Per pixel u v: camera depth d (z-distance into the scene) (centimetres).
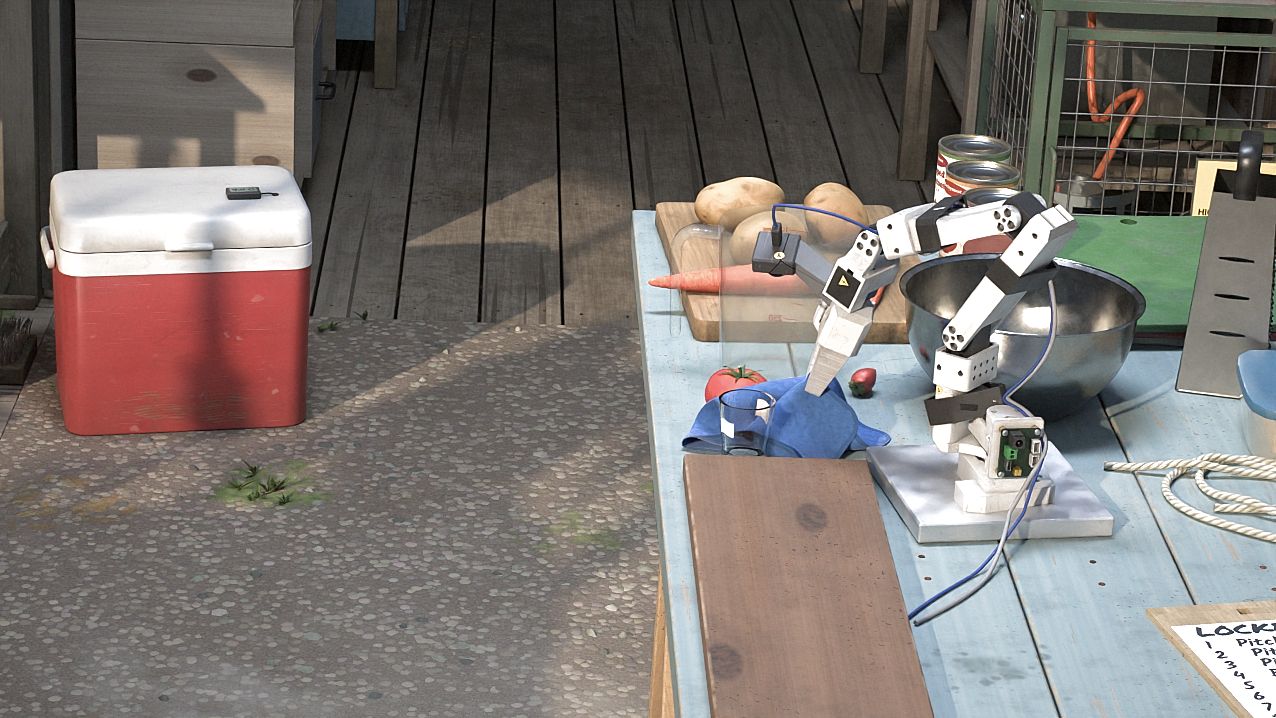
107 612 405.2
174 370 459.8
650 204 578.8
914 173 599.6
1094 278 285.0
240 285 457.3
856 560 242.4
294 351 463.4
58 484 443.5
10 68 496.9
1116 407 281.6
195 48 506.9
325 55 630.8
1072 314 286.9
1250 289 282.1
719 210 314.1
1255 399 269.6
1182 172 520.7
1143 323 295.1
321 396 480.1
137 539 427.1
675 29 699.9
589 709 386.1
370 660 395.8
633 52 679.6
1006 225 248.6
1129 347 275.6
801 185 594.3
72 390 458.3
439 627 405.8
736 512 250.0
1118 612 240.5
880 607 234.5
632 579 422.6
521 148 608.1
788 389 269.8
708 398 271.7
